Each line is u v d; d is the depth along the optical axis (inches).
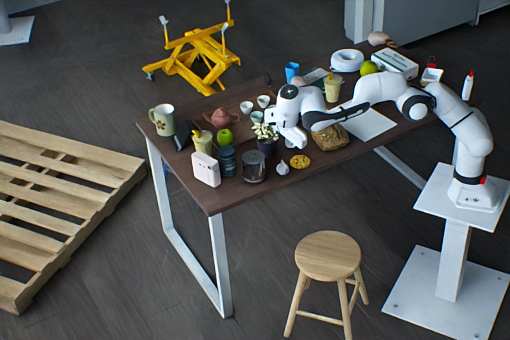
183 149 130.15
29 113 195.17
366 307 136.65
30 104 198.63
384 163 169.71
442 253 129.57
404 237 150.45
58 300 142.56
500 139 174.21
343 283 121.62
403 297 137.29
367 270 143.91
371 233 151.93
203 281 142.68
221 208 117.31
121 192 162.88
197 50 197.56
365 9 198.20
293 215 157.65
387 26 199.87
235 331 134.08
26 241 149.34
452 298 135.14
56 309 140.79
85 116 192.45
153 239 154.40
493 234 149.60
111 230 157.35
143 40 223.19
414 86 107.77
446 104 107.63
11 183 164.52
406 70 141.26
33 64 215.65
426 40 213.00
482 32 214.72
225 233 154.53
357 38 205.39
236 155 127.86
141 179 169.25
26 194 161.12
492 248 146.55
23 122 191.97
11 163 178.26
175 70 203.62
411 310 134.76
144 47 219.72
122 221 159.40
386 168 168.24
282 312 136.91
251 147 129.42
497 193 119.59
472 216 117.36
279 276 144.05
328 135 126.18
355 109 104.27
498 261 143.77
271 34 221.36
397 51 152.39
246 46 216.52
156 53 216.44
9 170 168.21
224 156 120.55
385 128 131.45
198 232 155.26
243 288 142.15
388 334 131.51
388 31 201.13
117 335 134.97
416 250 146.60
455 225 124.12
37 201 159.02
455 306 134.89
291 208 159.45
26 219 154.64
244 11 234.34
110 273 147.40
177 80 203.83
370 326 133.14
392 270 143.52
